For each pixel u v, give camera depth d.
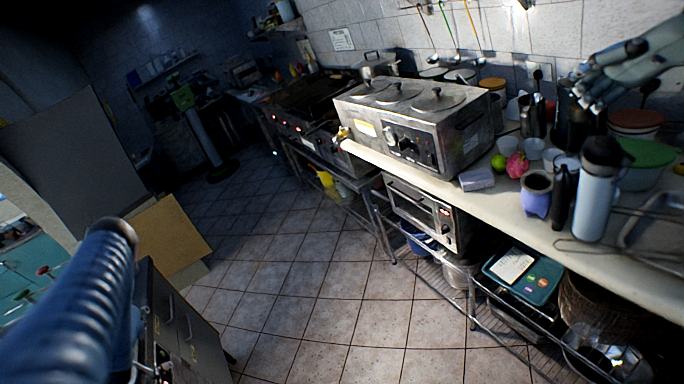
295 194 3.024
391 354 1.395
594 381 0.836
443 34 1.381
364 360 1.415
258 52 4.377
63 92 2.594
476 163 0.980
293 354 1.572
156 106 4.274
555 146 0.887
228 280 2.288
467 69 1.332
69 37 3.295
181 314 1.255
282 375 1.471
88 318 0.257
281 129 2.585
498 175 0.890
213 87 4.640
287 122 2.266
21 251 2.450
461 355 1.248
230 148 5.003
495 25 1.090
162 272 2.177
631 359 0.832
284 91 2.615
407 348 1.393
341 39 2.227
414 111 0.936
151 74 3.961
